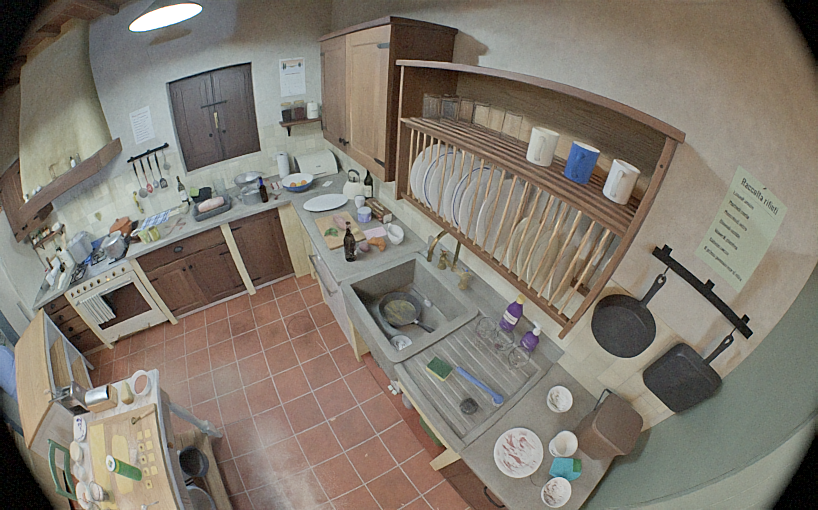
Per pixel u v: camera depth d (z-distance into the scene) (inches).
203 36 49.31
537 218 38.24
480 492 32.61
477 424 33.83
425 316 58.58
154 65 43.58
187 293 72.62
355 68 42.93
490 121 38.27
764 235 10.34
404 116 39.01
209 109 68.11
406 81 35.45
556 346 40.50
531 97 30.87
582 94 16.34
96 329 47.82
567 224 34.08
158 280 62.97
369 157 49.80
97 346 49.46
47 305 27.64
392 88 37.36
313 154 93.62
